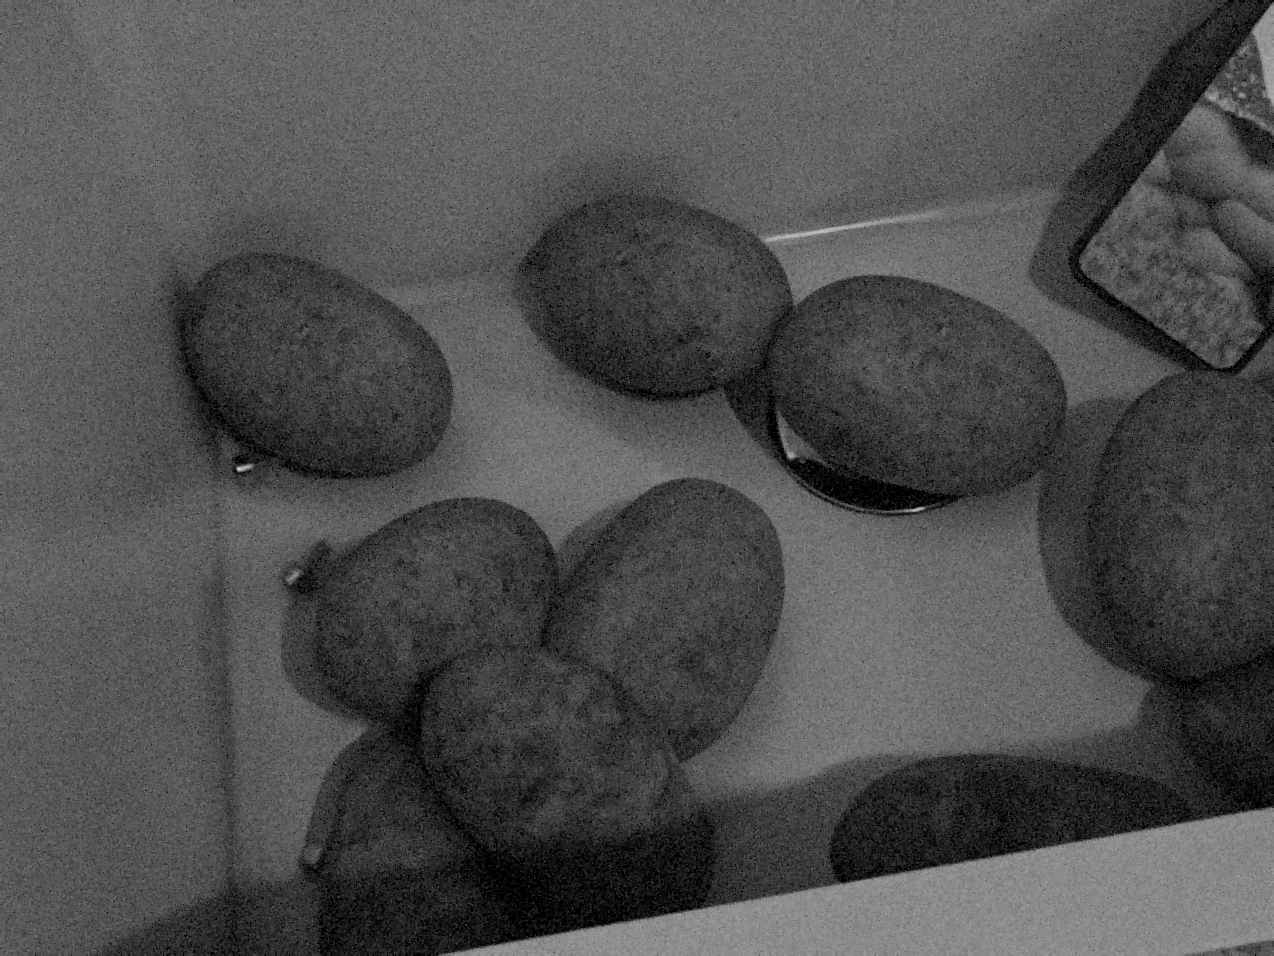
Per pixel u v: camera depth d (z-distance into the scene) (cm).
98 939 43.0
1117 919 30.8
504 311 70.1
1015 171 70.9
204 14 60.0
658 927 31.2
